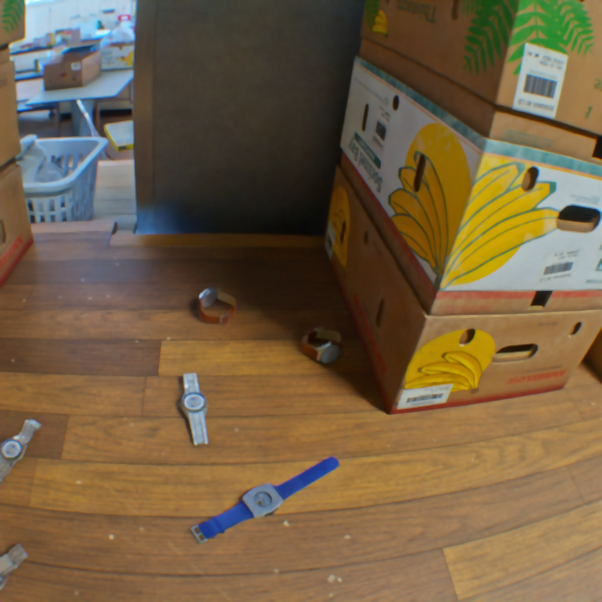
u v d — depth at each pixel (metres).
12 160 0.797
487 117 0.438
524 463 0.659
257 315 0.862
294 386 0.739
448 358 0.649
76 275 0.881
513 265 0.562
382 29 0.676
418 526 0.564
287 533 0.539
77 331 0.760
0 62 0.622
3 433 0.566
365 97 0.772
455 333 0.616
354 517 0.569
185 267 0.949
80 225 1.032
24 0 0.600
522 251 0.549
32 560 0.433
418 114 0.580
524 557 0.526
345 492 0.598
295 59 0.908
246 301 0.889
